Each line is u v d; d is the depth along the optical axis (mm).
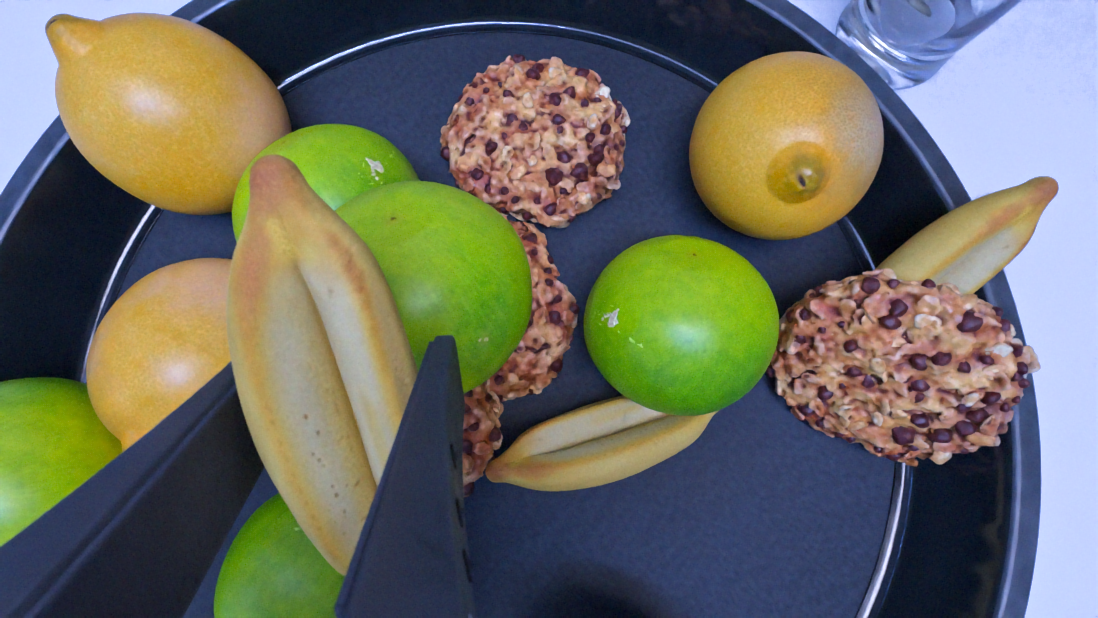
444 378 92
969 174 235
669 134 235
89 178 210
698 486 210
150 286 167
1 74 245
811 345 189
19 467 151
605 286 178
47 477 153
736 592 203
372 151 180
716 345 160
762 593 203
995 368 165
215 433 88
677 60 239
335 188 169
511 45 242
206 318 163
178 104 170
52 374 210
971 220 170
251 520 168
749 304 165
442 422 81
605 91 223
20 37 248
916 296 168
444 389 89
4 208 195
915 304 168
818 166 163
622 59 241
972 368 167
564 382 217
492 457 193
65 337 214
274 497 174
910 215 206
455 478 76
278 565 153
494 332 142
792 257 225
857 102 169
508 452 191
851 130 167
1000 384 165
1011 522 176
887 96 201
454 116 222
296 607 150
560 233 227
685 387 165
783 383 204
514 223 217
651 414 201
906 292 170
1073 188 233
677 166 232
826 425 200
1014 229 171
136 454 78
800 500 209
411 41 243
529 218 220
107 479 74
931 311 166
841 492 209
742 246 226
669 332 161
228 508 90
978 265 179
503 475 188
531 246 210
